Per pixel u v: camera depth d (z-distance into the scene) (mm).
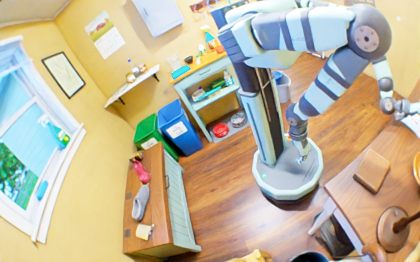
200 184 1506
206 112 2017
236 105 2073
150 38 1343
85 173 862
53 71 810
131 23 1193
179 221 1047
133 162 1371
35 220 355
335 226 729
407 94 876
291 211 990
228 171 1483
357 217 249
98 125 1233
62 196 596
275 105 817
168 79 1647
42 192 461
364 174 291
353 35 140
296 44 236
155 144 1446
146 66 1433
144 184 1133
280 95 1730
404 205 174
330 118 1354
